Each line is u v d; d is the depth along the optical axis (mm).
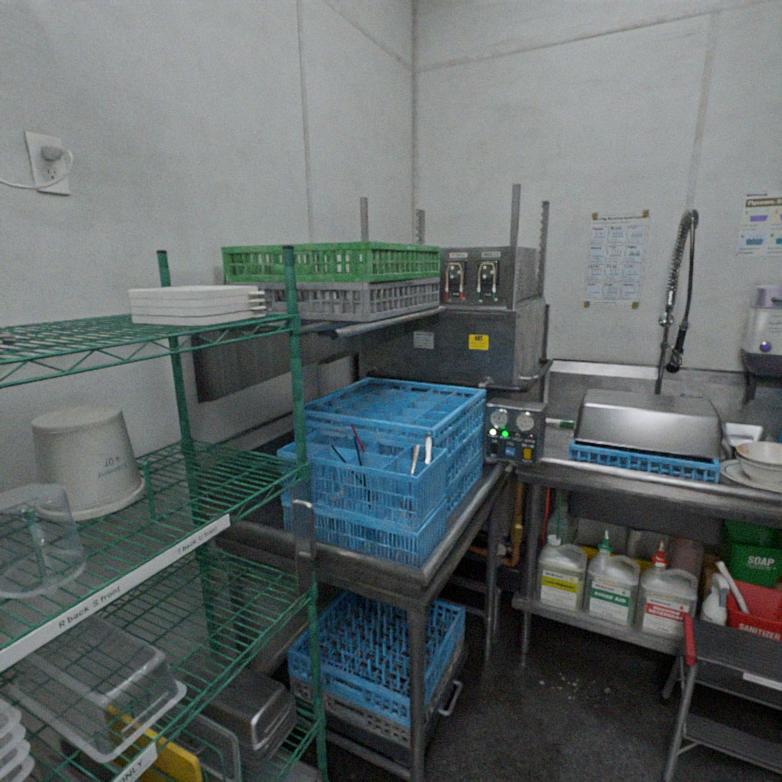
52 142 1028
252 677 1356
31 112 993
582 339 2405
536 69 2217
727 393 2132
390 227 2420
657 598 1941
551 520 2298
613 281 2281
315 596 1271
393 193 2411
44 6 994
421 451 1523
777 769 1415
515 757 1693
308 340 1237
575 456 1914
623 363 2332
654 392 2262
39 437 911
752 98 1908
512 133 2325
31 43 980
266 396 1728
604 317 2336
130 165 1192
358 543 1299
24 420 1042
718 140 1986
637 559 2350
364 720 1640
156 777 1112
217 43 1382
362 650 1855
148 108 1217
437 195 2558
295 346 1099
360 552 1270
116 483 968
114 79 1135
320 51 1792
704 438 1767
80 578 1190
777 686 1428
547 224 2230
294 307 1077
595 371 2368
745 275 2052
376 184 2254
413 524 1233
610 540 2583
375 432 1457
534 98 2248
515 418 1741
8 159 966
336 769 1662
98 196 1131
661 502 1707
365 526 1274
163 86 1247
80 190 1094
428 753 1711
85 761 1100
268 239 1652
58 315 1081
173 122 1284
